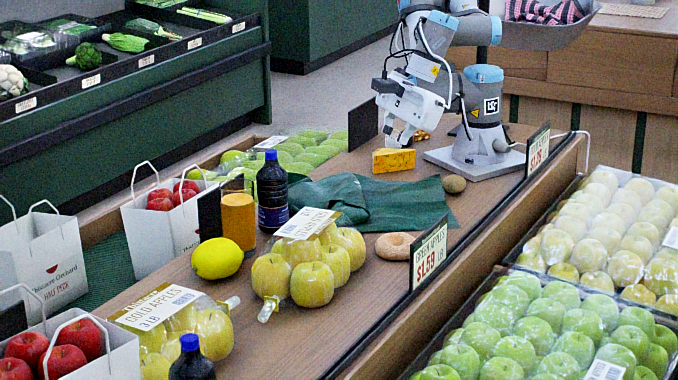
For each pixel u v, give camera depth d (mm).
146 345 1440
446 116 2656
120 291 2147
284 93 6177
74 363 1226
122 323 1463
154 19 5202
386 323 1634
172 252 2115
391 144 2364
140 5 5251
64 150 4232
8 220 4018
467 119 2270
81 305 2099
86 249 2402
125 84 4503
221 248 1770
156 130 4757
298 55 6480
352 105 5936
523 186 2177
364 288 1764
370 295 1740
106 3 5524
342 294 1745
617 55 3608
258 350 1576
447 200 2128
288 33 6461
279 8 6430
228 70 5136
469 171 2239
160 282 1793
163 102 4767
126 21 5128
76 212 4483
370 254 1890
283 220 1966
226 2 5464
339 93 6165
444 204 2103
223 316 1546
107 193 4646
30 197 4104
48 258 2046
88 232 2405
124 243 2414
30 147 4008
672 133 3693
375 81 2057
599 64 3651
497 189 2182
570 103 3841
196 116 5020
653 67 3562
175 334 1499
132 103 4514
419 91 2035
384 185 2201
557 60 3721
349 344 1590
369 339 1585
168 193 2186
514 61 3817
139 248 2155
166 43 4852
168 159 5011
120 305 1716
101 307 1710
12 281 1984
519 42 2672
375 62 6830
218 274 1769
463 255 1882
